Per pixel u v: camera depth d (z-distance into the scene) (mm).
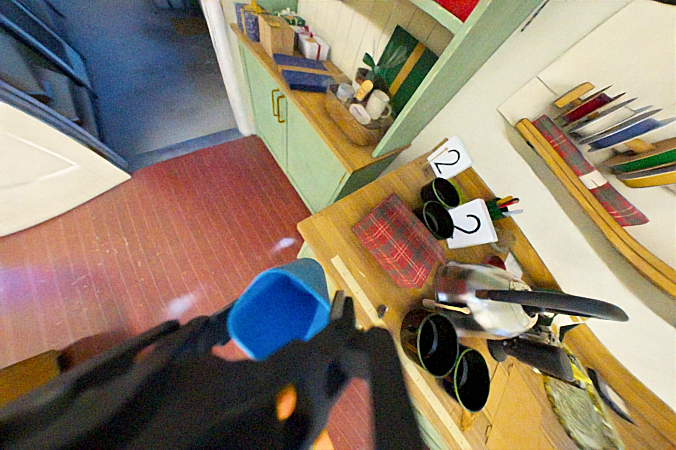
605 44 255
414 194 504
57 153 646
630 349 415
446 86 401
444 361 278
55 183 703
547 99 334
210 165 1228
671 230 288
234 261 1037
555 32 288
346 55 733
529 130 340
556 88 314
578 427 367
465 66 356
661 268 273
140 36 1533
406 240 337
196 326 75
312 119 580
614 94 267
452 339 292
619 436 401
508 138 449
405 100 602
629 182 269
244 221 1153
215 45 800
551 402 368
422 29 462
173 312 834
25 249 707
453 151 510
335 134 585
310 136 704
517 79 368
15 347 601
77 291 715
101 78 1201
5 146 559
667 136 255
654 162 241
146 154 1095
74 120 869
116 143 1053
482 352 367
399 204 347
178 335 60
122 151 1048
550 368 271
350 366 58
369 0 523
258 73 799
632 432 422
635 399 452
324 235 359
